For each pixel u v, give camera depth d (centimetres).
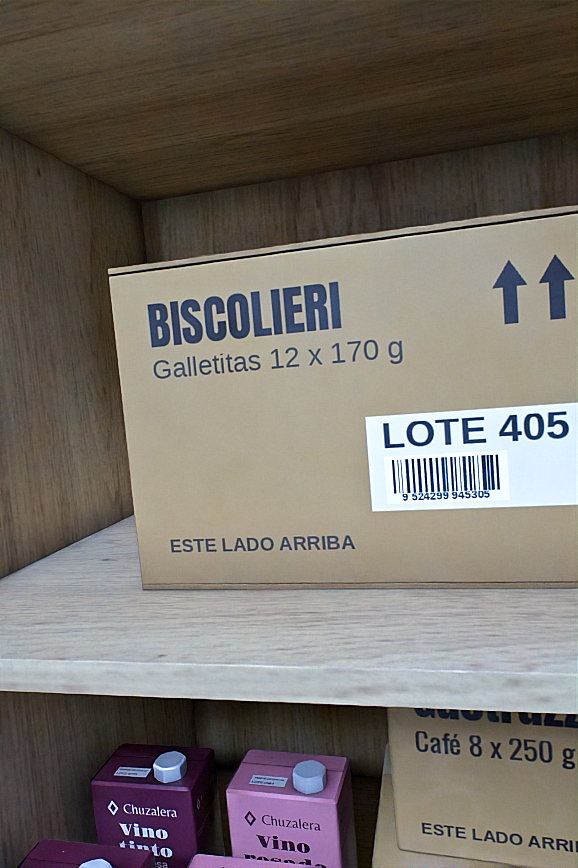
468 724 38.9
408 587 38.4
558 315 34.8
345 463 38.5
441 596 36.8
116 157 60.8
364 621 34.1
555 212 34.3
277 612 36.5
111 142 57.0
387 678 28.5
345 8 39.2
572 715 37.0
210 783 56.6
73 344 60.2
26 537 51.8
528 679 27.1
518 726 38.0
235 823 51.9
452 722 39.1
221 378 39.7
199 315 39.6
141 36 40.4
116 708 63.7
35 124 51.9
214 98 50.0
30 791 50.4
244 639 33.1
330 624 34.1
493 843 39.2
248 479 40.0
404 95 52.4
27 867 45.2
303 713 78.2
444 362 36.5
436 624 32.9
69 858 45.6
